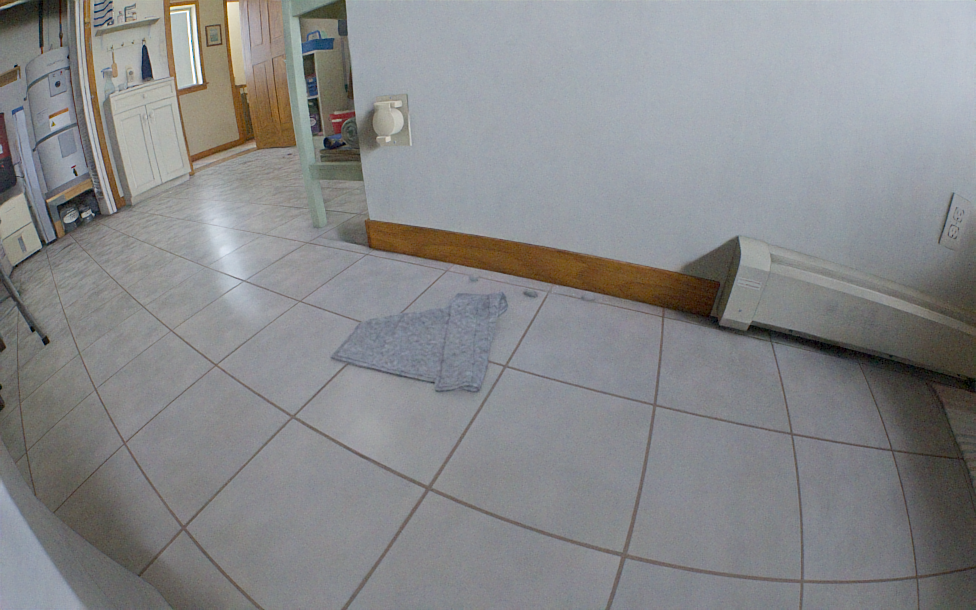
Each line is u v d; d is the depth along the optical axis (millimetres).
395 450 485
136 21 1587
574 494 417
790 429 439
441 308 746
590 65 581
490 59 652
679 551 328
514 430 511
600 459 457
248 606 275
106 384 554
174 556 303
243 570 313
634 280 744
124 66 1757
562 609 293
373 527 385
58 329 724
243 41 2735
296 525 378
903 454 315
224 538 344
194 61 3256
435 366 620
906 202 375
